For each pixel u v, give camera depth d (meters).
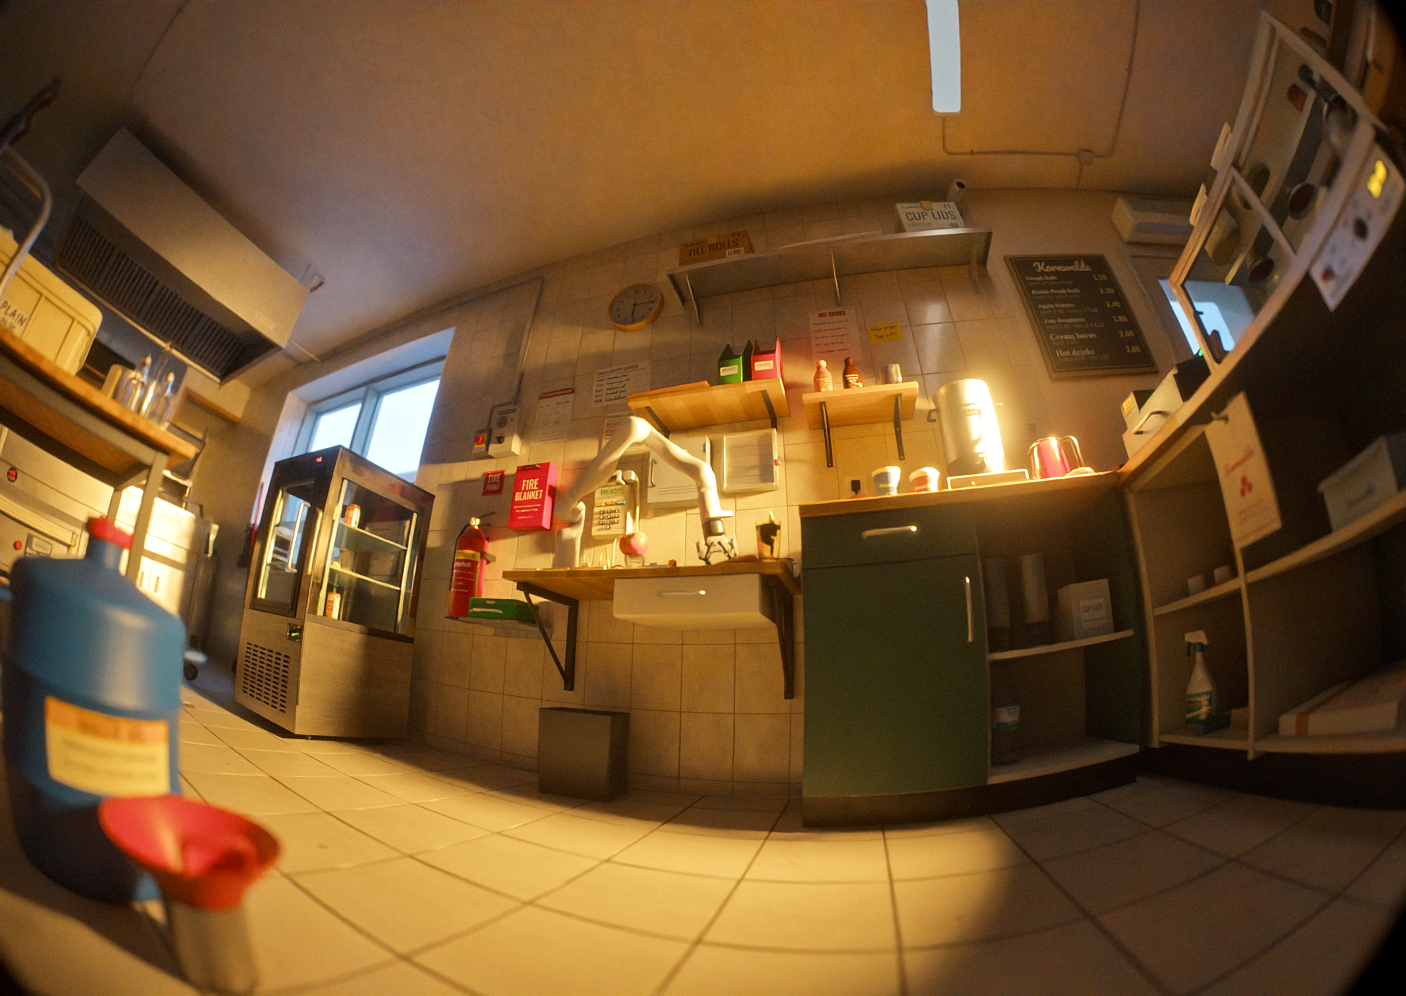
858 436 1.947
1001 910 0.503
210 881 0.196
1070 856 0.610
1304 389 0.528
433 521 2.484
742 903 0.701
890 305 2.114
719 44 1.662
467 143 2.094
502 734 1.937
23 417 0.458
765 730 1.652
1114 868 0.487
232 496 3.531
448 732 2.014
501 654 2.079
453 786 1.365
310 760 1.204
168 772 0.339
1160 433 0.914
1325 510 0.519
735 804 1.468
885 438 1.908
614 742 1.532
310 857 0.573
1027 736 1.327
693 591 1.426
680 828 1.193
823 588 1.358
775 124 2.044
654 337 2.452
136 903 0.176
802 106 1.934
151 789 0.292
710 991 0.416
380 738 1.820
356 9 1.251
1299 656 0.467
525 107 1.939
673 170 2.335
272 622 1.580
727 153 2.224
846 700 1.226
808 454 1.986
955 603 1.225
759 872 0.855
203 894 0.192
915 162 2.139
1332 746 0.231
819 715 1.233
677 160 2.275
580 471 2.295
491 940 0.492
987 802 1.036
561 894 0.702
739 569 1.443
